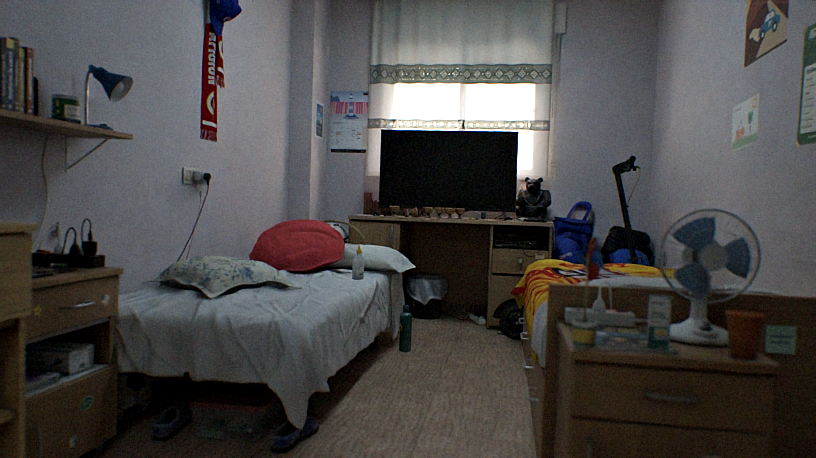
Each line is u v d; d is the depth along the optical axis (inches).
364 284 115.15
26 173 79.18
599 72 173.60
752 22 103.67
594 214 175.45
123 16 97.58
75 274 68.74
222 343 76.84
